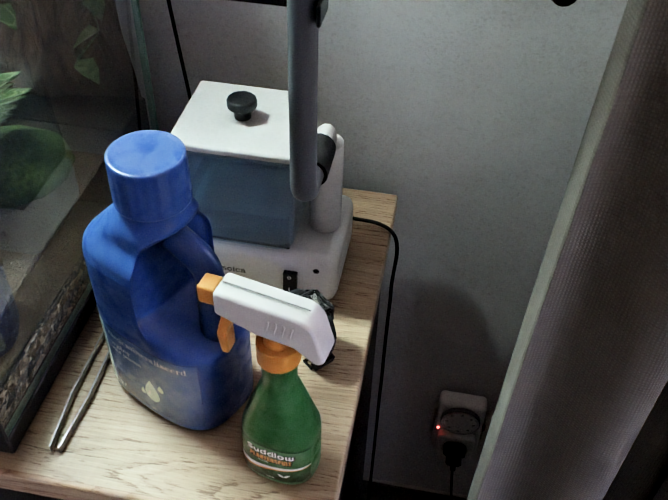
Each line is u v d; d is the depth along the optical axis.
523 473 0.781
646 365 0.609
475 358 1.172
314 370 0.744
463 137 0.912
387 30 0.838
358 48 0.859
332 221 0.778
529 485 0.784
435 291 1.092
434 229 1.015
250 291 0.543
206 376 0.637
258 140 0.700
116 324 0.639
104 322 0.657
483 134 0.904
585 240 0.592
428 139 0.923
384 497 1.473
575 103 0.856
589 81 0.836
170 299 0.637
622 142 0.535
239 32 0.873
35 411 0.696
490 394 1.223
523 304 1.078
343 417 0.707
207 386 0.646
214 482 0.658
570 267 0.610
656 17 0.477
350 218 0.822
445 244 1.029
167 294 0.633
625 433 0.666
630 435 0.669
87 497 0.657
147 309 0.620
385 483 1.448
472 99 0.876
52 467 0.664
